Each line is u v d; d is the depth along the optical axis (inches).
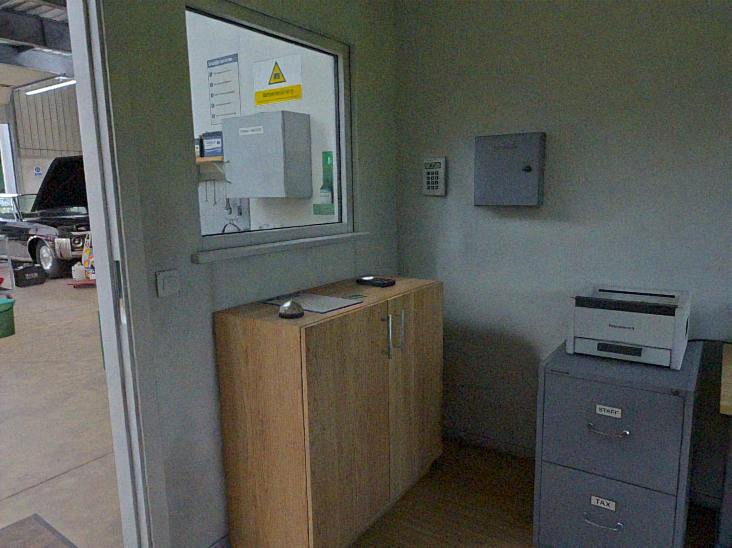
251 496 73.32
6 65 473.20
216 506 75.87
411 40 103.36
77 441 112.97
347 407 71.59
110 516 86.30
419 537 79.59
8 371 159.45
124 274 61.48
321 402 66.73
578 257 91.42
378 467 79.61
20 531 82.50
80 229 355.08
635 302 71.22
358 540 79.17
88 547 78.79
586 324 74.43
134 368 63.47
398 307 80.89
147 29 61.52
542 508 75.39
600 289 83.72
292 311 67.34
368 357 74.97
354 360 72.12
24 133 600.81
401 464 85.56
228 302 74.81
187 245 68.38
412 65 104.02
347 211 98.79
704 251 80.73
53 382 149.22
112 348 64.83
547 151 91.78
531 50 90.84
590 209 89.17
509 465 99.75
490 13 93.89
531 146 89.72
